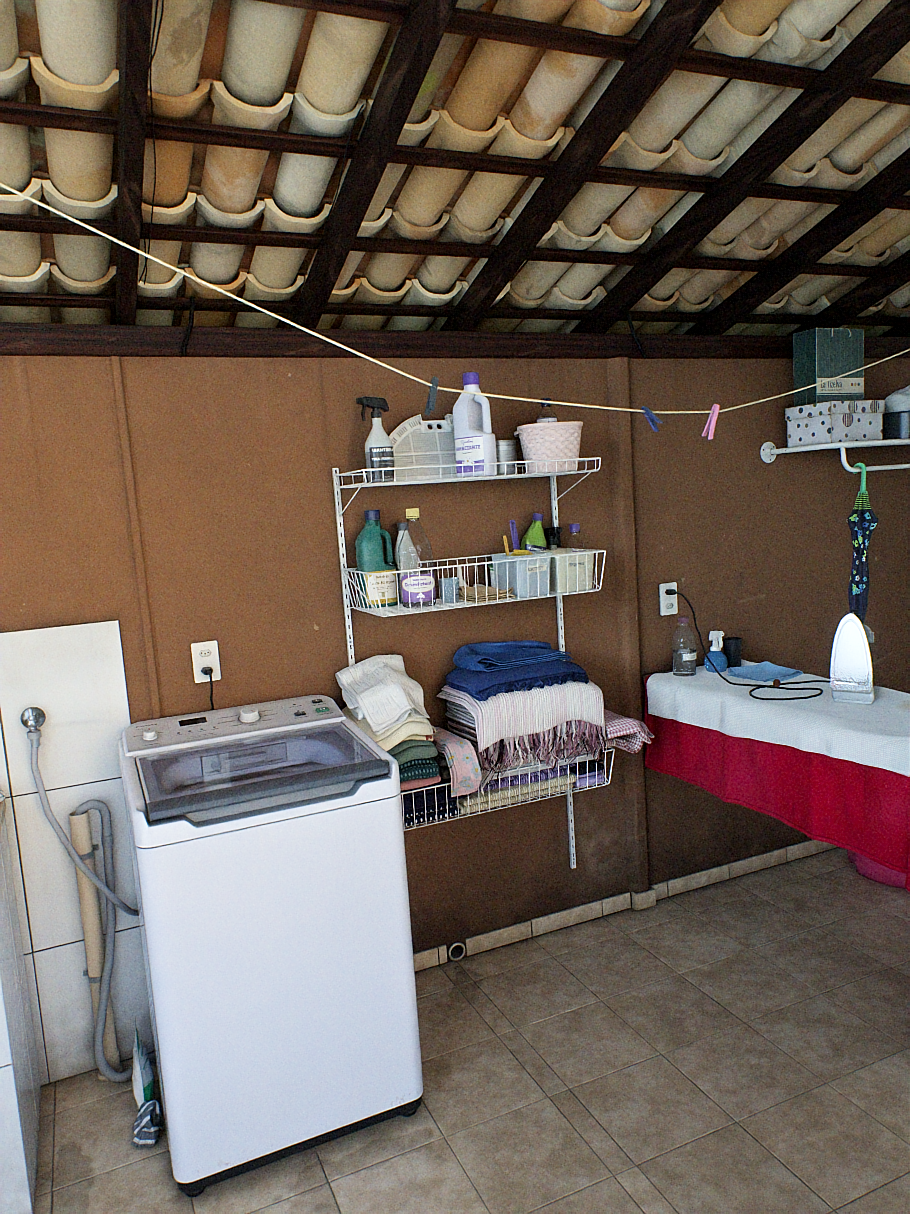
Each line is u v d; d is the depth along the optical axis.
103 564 2.418
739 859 3.473
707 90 2.103
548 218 2.313
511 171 2.227
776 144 2.230
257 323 2.777
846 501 3.524
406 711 2.495
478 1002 2.730
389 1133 2.193
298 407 2.595
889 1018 2.522
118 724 2.464
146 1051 2.384
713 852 3.415
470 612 2.889
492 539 2.897
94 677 2.427
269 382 2.554
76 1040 2.501
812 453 3.427
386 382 2.698
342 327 2.990
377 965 2.146
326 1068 2.117
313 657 2.686
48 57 1.718
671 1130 2.141
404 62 1.727
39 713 2.371
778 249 2.978
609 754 3.171
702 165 2.371
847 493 3.522
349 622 2.709
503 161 2.183
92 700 2.431
